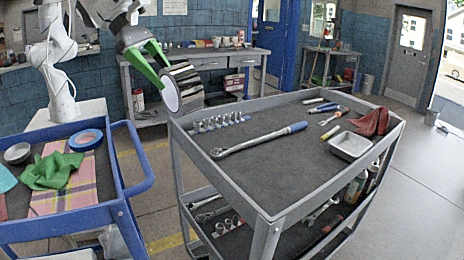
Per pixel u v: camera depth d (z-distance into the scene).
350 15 4.230
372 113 0.791
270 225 0.336
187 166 1.929
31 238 0.284
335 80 4.115
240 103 0.837
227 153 0.597
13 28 4.006
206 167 0.511
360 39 4.411
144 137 2.338
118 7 0.386
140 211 1.399
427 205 1.372
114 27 0.404
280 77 4.036
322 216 0.813
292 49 3.675
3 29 3.736
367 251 1.099
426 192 1.523
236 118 0.796
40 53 0.707
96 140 0.623
